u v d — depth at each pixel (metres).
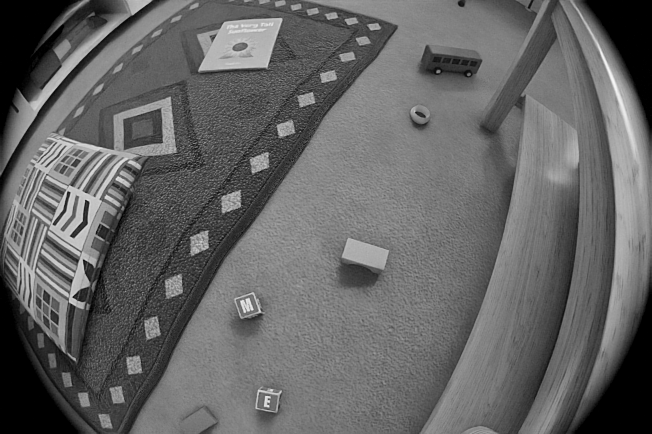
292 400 0.418
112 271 0.476
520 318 0.332
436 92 0.674
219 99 0.636
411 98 0.660
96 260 0.423
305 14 0.780
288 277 0.498
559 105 0.713
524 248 0.371
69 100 0.672
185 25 0.777
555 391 0.104
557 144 0.453
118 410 0.362
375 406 0.416
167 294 0.465
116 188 0.454
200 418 0.378
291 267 0.505
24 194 0.398
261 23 0.747
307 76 0.664
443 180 0.578
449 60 0.661
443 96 0.670
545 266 0.360
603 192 0.138
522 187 0.410
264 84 0.655
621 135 0.104
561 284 0.349
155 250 0.498
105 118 0.623
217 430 0.385
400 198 0.560
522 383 0.295
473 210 0.556
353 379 0.435
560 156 0.442
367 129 0.618
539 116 0.477
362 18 0.777
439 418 0.284
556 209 0.398
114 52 0.755
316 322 0.471
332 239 0.526
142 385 0.394
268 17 0.777
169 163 0.569
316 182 0.567
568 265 0.361
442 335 0.464
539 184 0.414
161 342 0.431
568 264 0.361
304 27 0.753
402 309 0.482
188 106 0.629
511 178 0.589
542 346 0.314
